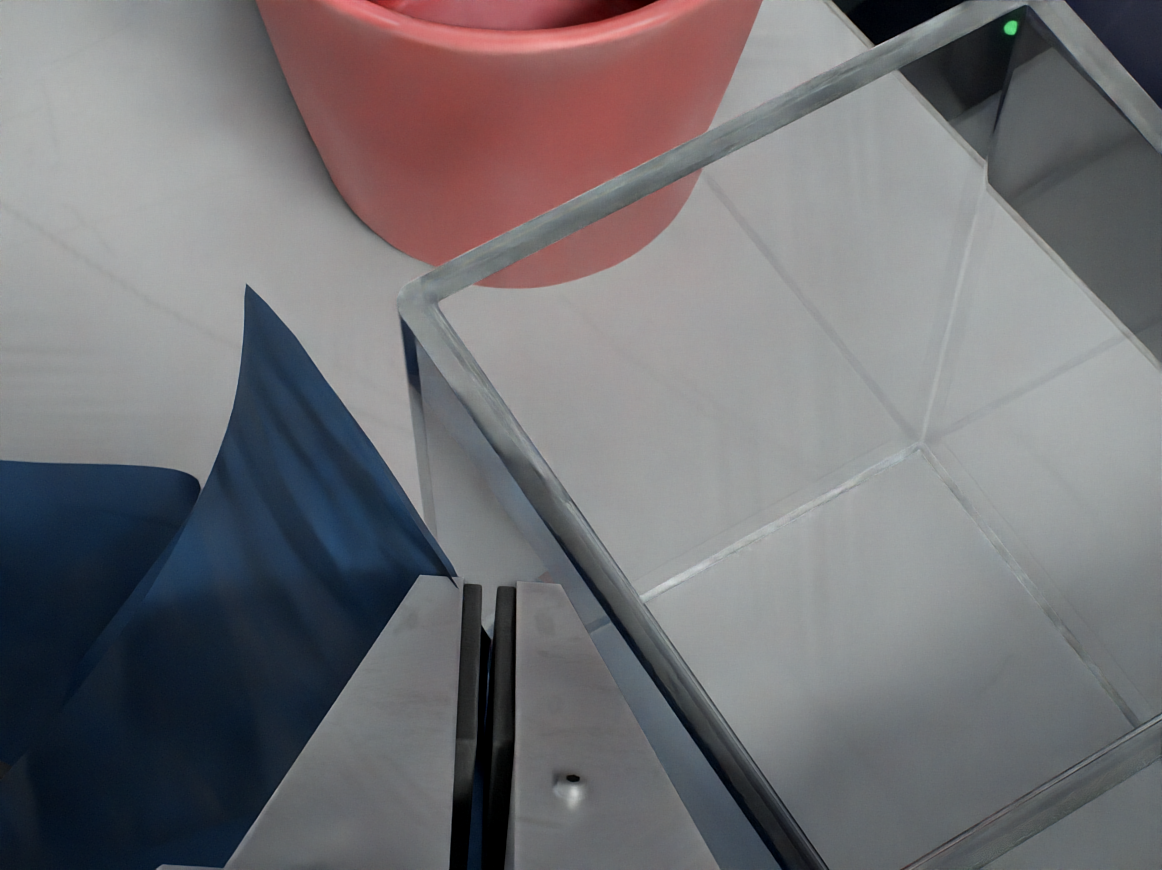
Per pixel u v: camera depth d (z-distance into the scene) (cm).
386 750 24.5
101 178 54.9
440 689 25.7
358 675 25.8
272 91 56.0
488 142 47.6
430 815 23.5
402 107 47.1
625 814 23.8
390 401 52.4
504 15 56.1
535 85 45.7
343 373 52.7
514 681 26.2
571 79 45.6
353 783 23.9
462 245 52.2
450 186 49.6
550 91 45.9
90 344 53.0
